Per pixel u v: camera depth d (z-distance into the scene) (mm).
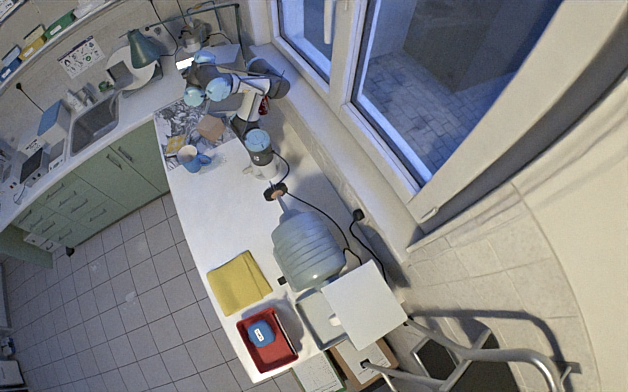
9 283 1530
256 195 989
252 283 844
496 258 341
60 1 663
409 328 908
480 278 397
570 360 204
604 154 132
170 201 1954
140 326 1541
